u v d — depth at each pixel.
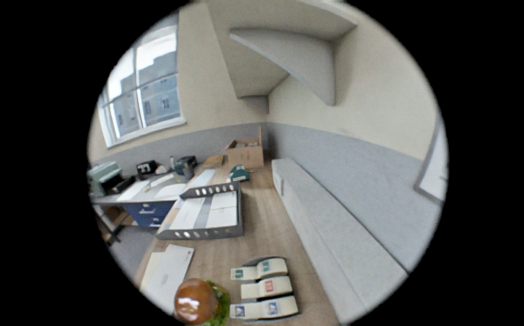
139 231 0.910
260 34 0.144
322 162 0.334
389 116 0.117
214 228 0.285
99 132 0.610
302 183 0.350
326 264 0.159
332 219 0.209
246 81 0.477
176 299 0.093
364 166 0.186
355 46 0.122
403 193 0.107
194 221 0.362
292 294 0.153
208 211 0.419
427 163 0.069
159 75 0.701
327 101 0.227
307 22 0.116
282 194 0.428
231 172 0.654
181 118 0.996
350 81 0.170
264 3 0.078
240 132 1.101
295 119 0.473
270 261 0.185
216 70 0.814
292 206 0.339
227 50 0.202
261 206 0.448
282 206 0.440
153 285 0.127
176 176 0.831
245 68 0.330
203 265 0.220
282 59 0.174
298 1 0.072
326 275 0.154
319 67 0.190
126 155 0.856
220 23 0.109
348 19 0.086
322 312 0.110
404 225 0.098
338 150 0.257
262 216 0.398
